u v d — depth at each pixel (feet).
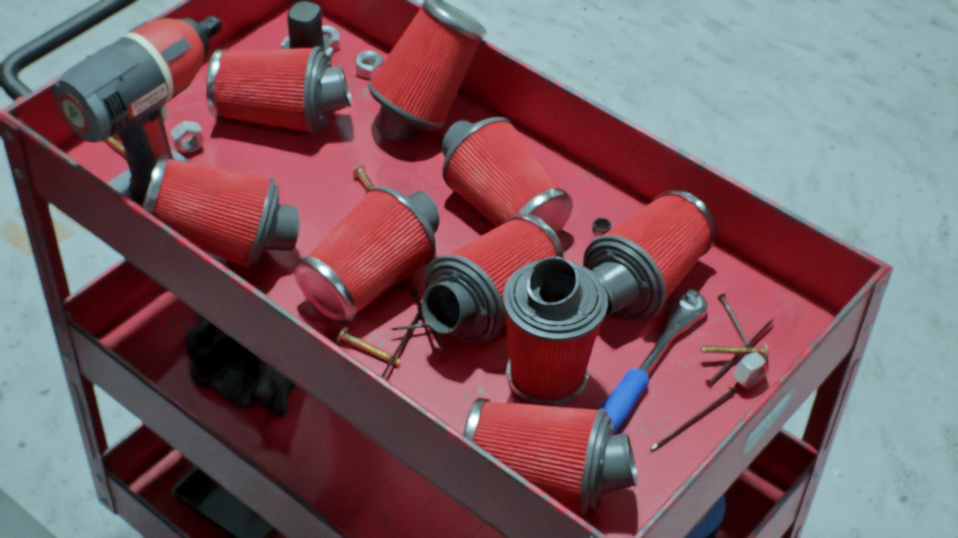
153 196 4.562
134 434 6.390
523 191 4.757
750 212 4.772
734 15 9.650
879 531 7.079
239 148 5.174
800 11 9.699
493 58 5.184
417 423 4.142
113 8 5.295
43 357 7.615
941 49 9.486
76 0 9.541
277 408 5.566
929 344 7.857
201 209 4.591
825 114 9.039
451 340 4.633
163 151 4.770
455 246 4.898
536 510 3.975
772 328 4.706
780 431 5.279
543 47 9.376
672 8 9.678
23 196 5.077
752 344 4.660
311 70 5.033
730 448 4.097
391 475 5.440
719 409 4.487
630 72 9.242
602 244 4.576
